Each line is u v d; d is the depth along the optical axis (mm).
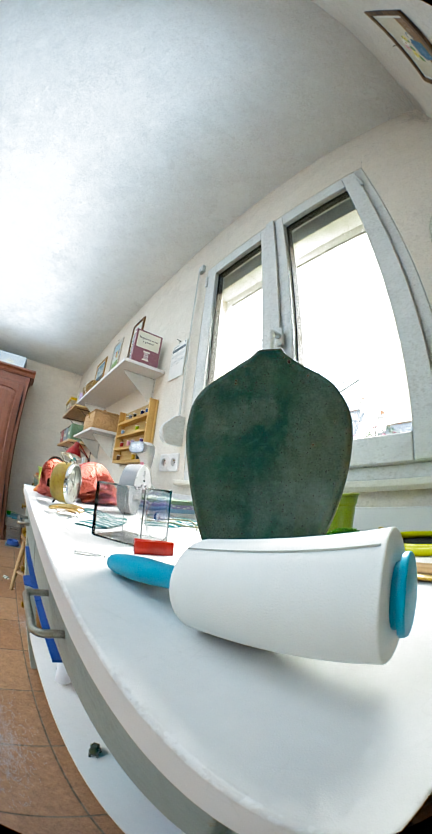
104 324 2670
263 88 620
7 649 776
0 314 2444
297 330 879
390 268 605
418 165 522
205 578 111
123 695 63
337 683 68
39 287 2069
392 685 56
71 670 169
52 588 179
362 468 599
